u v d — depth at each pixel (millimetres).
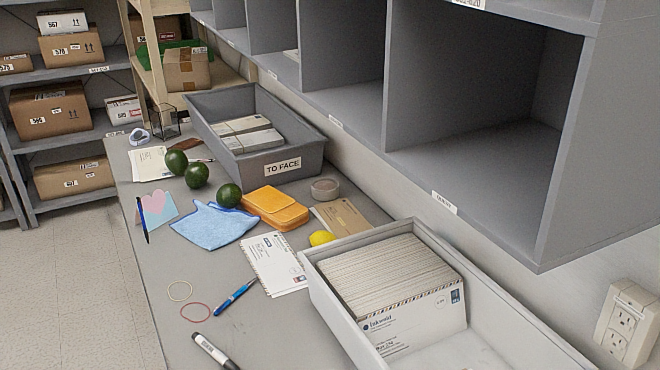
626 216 558
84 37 2697
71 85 2954
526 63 802
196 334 1010
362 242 1114
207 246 1273
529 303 990
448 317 1005
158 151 1756
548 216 494
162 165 1664
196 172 1487
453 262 1054
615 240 570
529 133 806
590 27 405
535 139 786
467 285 1026
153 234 1337
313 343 1008
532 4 467
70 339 2208
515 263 999
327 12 928
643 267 751
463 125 799
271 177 1526
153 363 2090
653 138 511
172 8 1884
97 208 3132
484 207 619
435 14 680
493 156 737
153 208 1360
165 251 1273
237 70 2429
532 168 704
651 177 545
